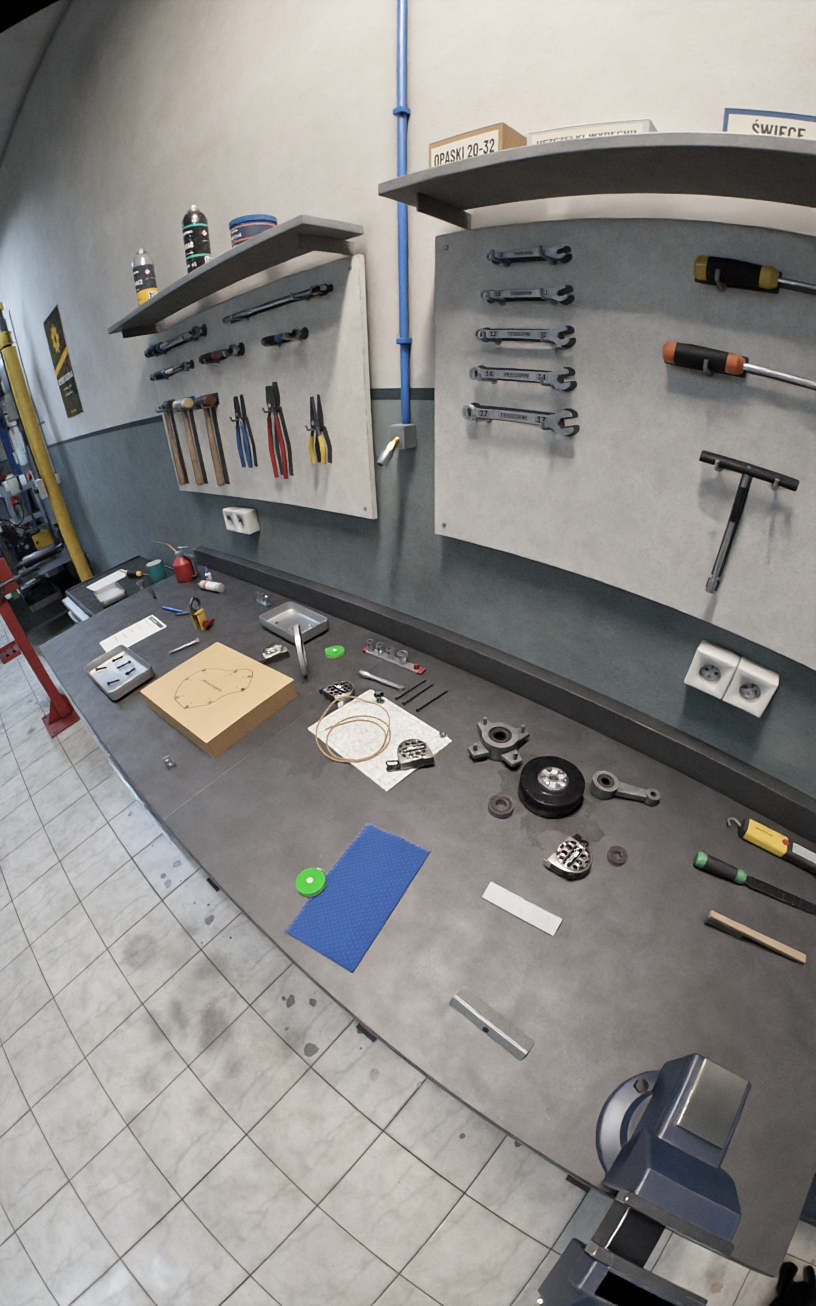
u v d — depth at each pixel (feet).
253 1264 2.512
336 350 2.404
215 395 3.308
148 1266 2.304
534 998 1.881
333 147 1.431
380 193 1.250
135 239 2.556
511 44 0.715
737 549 1.861
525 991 1.905
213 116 1.402
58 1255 2.130
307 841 2.466
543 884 2.298
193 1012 4.210
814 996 1.755
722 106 0.637
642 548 2.178
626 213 1.186
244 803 2.641
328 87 1.114
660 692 2.754
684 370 1.495
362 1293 2.428
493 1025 1.755
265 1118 3.523
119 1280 2.134
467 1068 1.666
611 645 2.789
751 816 2.586
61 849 5.552
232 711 3.006
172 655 3.832
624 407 1.767
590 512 2.232
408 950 2.045
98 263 3.013
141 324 3.000
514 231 1.414
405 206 1.574
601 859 2.399
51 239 3.077
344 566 3.915
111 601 5.248
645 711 2.912
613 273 1.357
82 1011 4.008
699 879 2.288
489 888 2.240
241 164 1.681
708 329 1.316
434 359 2.226
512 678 3.330
